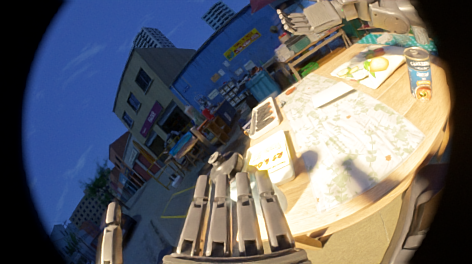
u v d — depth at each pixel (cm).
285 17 22.2
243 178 11.8
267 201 9.4
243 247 5.6
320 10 17.4
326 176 22.6
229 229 7.1
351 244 33.8
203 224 7.6
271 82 194.9
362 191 14.0
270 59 485.1
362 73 30.1
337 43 282.2
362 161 17.6
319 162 26.7
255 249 5.5
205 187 11.2
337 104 34.7
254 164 43.9
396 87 15.8
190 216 8.1
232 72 562.4
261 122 65.1
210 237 6.4
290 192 26.9
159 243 155.6
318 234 43.7
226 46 501.8
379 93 21.4
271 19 405.9
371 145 17.6
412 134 8.5
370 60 22.1
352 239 35.9
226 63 543.8
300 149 34.9
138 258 139.1
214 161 19.1
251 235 6.4
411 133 8.8
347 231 42.7
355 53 43.8
